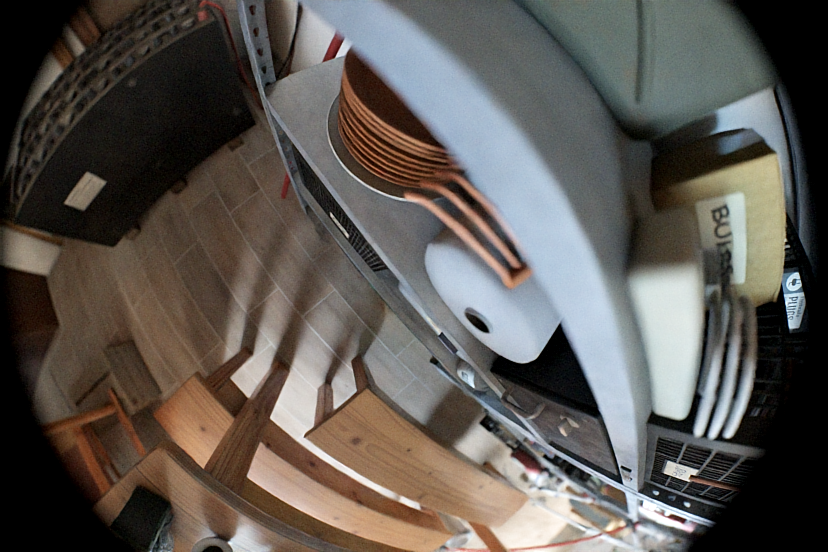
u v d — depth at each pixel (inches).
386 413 22.58
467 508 23.21
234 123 29.79
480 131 3.08
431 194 13.39
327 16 3.21
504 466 44.03
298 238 37.48
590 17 2.90
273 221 36.33
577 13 3.07
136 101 11.63
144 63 9.16
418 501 21.30
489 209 7.48
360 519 18.19
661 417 3.64
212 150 30.45
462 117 3.14
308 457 21.67
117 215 18.97
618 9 2.17
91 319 17.63
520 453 43.15
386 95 9.23
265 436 18.84
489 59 2.82
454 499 22.92
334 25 3.33
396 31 2.66
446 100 3.12
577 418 7.29
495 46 2.99
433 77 2.95
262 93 10.88
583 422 7.02
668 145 7.59
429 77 3.00
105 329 19.34
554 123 3.08
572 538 54.96
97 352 16.97
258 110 37.09
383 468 21.07
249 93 36.59
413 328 27.51
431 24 2.56
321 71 12.70
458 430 41.75
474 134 3.21
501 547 18.52
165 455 5.08
